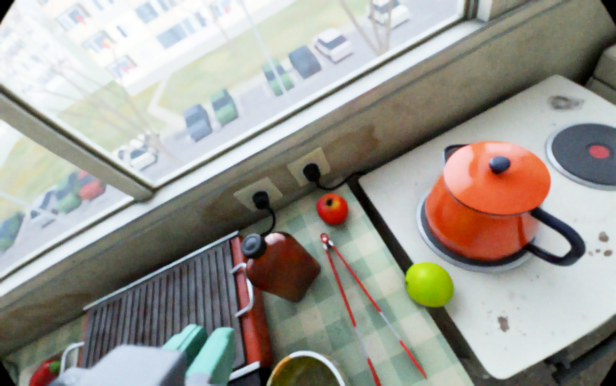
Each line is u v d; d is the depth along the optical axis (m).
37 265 0.539
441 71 0.491
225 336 0.161
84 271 0.546
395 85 0.486
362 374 0.390
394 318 0.415
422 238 0.474
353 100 0.476
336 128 0.502
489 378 0.943
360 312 0.436
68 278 0.544
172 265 0.529
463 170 0.357
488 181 0.335
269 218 0.610
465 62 0.495
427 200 0.447
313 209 0.581
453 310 0.401
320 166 0.554
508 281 0.397
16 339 0.641
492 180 0.334
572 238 0.292
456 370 0.356
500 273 0.406
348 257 0.494
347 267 0.461
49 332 0.671
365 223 0.520
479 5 0.462
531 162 0.334
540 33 0.508
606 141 0.447
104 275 0.580
